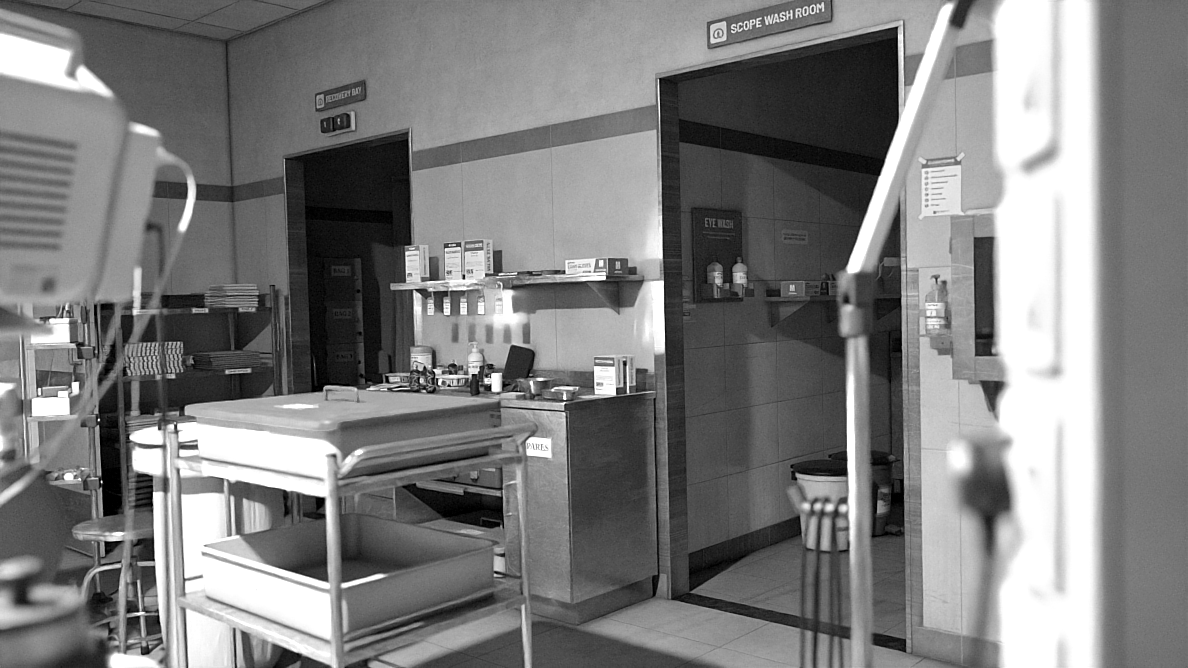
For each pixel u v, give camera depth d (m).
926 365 3.292
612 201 4.166
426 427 2.217
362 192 7.926
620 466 3.890
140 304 5.335
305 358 5.935
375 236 8.014
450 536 2.496
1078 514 0.446
